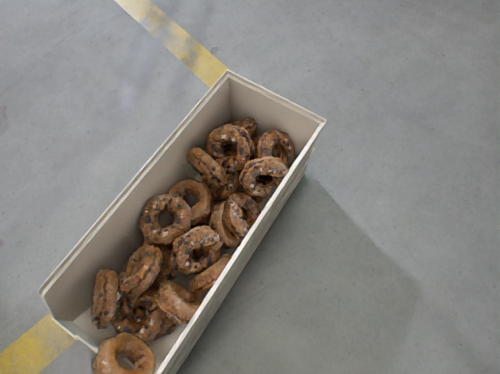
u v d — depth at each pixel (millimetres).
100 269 561
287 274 662
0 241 689
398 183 740
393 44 903
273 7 961
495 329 622
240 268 658
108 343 502
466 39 910
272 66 873
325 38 913
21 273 663
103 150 774
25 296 646
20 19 944
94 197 728
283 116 635
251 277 660
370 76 860
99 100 831
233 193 642
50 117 811
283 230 697
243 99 666
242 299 643
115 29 927
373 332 620
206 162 603
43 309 637
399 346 610
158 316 567
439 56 886
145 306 577
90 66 875
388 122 804
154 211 592
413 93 838
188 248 561
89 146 779
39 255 678
